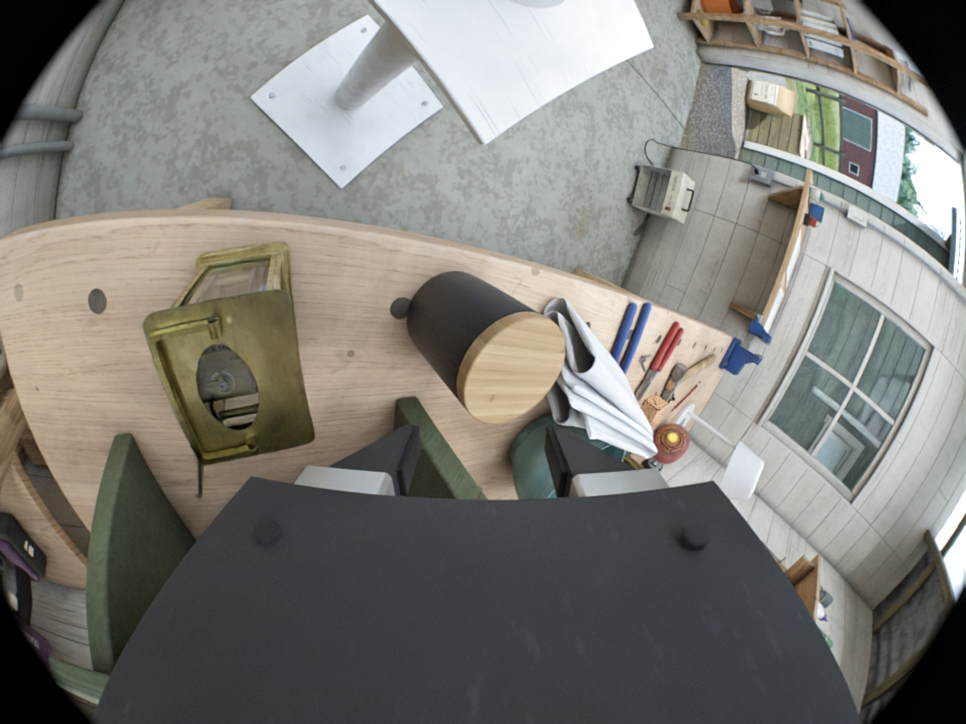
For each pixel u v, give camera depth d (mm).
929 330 390
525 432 430
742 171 1178
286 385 124
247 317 101
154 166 478
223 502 238
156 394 161
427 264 240
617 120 1224
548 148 1159
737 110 1642
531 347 198
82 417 118
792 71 670
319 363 234
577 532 52
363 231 202
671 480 1150
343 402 264
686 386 817
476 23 173
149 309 136
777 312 1114
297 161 752
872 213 1001
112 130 297
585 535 51
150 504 158
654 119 1320
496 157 1081
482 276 272
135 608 77
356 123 768
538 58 217
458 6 155
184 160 536
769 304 958
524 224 1319
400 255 224
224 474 227
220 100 497
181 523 210
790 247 846
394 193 979
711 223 1400
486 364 185
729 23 799
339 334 231
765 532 939
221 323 96
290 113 643
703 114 1479
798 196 843
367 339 246
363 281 220
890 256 555
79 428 117
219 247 151
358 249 205
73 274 83
